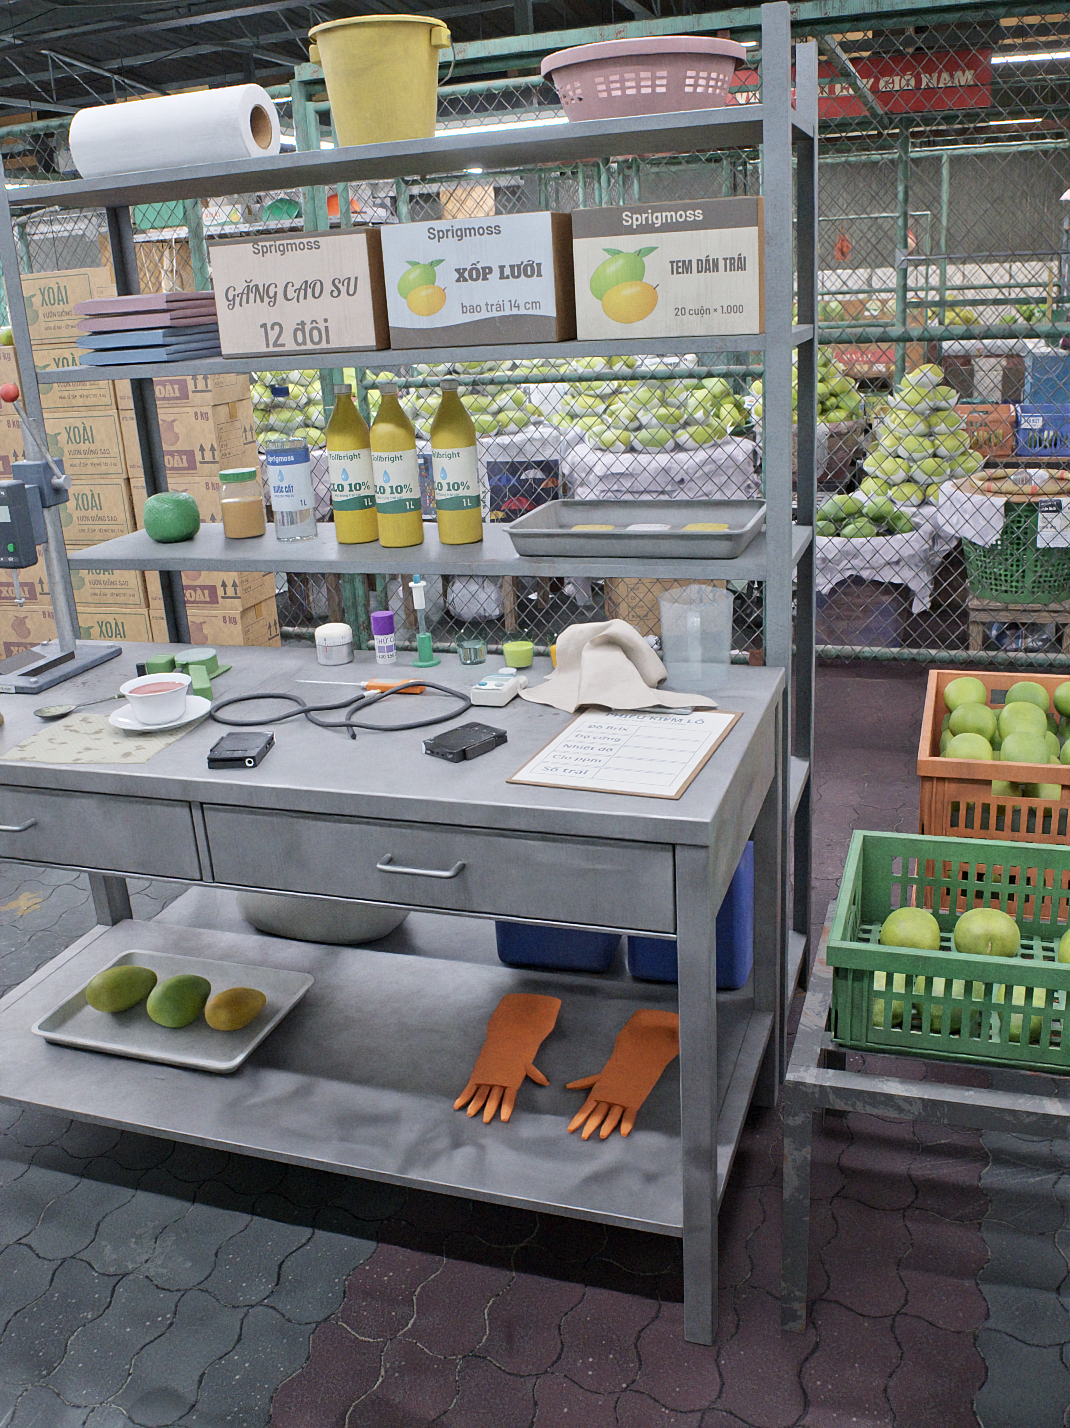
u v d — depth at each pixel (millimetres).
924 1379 1624
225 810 1667
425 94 2034
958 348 10576
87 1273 1899
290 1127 1904
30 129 4790
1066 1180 1964
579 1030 2110
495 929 2624
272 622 5070
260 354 2165
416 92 2019
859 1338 1698
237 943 2464
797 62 2020
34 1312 1825
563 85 1900
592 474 4798
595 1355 1702
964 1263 1815
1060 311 8378
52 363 4738
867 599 4570
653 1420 1594
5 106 16579
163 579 2734
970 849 1837
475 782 1586
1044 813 2123
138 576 4932
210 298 2355
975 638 4537
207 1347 1750
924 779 2152
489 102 14382
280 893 1684
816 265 2099
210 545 2420
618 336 1965
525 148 1947
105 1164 2148
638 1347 1711
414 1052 2076
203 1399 1663
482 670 2042
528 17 8292
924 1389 1609
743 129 1850
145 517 2456
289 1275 1878
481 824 1535
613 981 2251
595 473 4452
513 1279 1847
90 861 1778
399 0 13045
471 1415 1619
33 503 2120
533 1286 1831
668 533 2020
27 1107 2006
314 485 5287
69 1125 2258
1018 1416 1557
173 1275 1888
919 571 4545
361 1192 2049
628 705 1778
